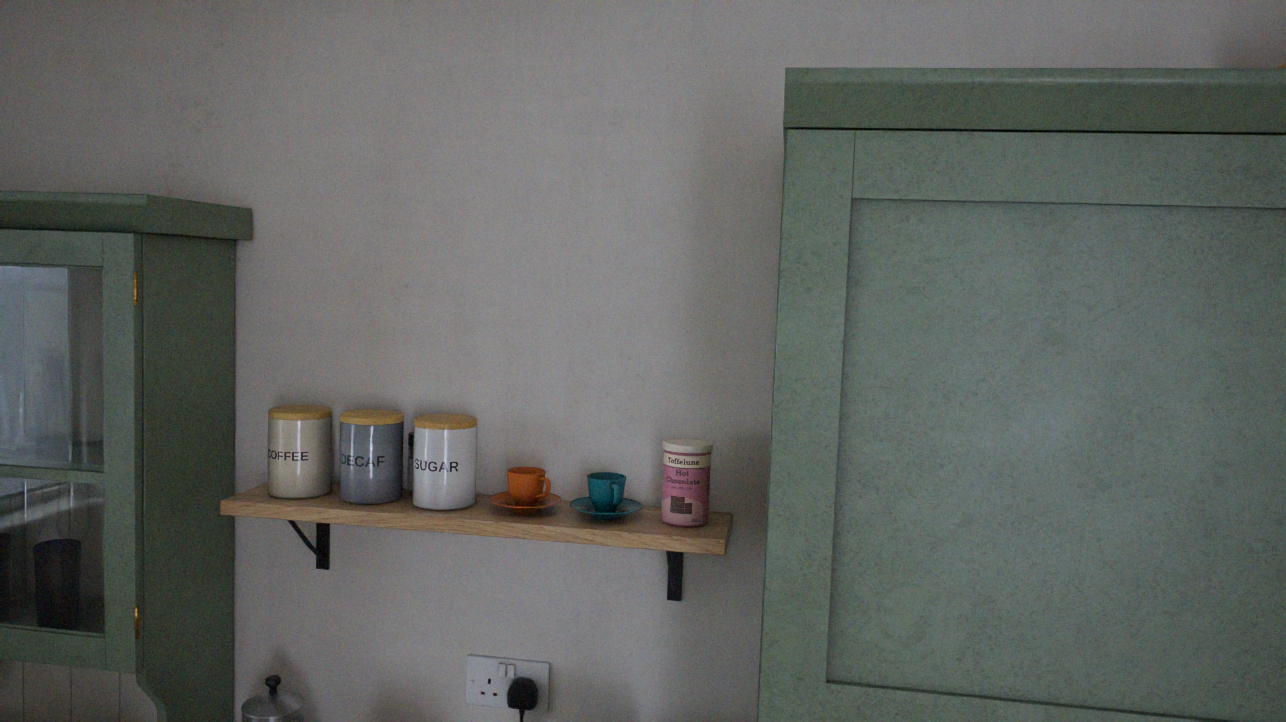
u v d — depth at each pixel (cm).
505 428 160.4
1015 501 99.1
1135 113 92.7
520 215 157.3
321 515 148.3
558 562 160.6
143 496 144.0
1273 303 93.9
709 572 156.6
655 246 154.2
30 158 170.8
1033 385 98.0
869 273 99.8
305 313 164.6
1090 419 97.4
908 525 101.0
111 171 168.5
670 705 159.3
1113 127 94.0
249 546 169.5
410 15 157.9
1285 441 94.6
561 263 156.8
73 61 168.1
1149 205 94.7
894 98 95.3
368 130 160.4
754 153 150.6
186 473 153.7
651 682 159.5
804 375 100.9
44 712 175.1
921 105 95.3
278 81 162.3
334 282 163.4
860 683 103.1
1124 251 95.7
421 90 158.5
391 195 160.6
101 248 139.9
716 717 158.2
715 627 157.1
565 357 157.9
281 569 168.8
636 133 153.4
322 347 164.6
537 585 161.5
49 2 168.0
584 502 152.1
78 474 143.5
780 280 100.6
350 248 162.5
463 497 150.5
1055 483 98.4
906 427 100.4
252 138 163.8
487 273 158.9
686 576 157.3
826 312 100.0
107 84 167.4
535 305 158.0
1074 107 93.2
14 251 142.2
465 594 163.6
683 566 157.2
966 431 99.4
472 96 157.2
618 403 157.0
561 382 158.3
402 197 160.3
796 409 101.2
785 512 102.2
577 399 158.1
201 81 164.6
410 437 157.5
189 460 154.3
